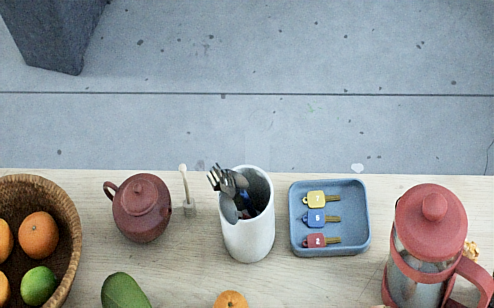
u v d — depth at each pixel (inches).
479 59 89.44
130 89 90.52
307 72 90.11
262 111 87.59
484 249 44.20
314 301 43.23
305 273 44.15
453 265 37.40
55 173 48.88
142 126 87.59
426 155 83.08
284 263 44.57
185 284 44.29
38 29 86.50
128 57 93.13
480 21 92.45
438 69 89.07
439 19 93.04
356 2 95.37
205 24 95.11
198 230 46.07
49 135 87.79
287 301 43.33
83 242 46.16
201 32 94.46
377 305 42.86
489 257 43.92
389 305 41.69
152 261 45.19
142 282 44.53
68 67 90.95
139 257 45.39
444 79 88.26
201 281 44.32
